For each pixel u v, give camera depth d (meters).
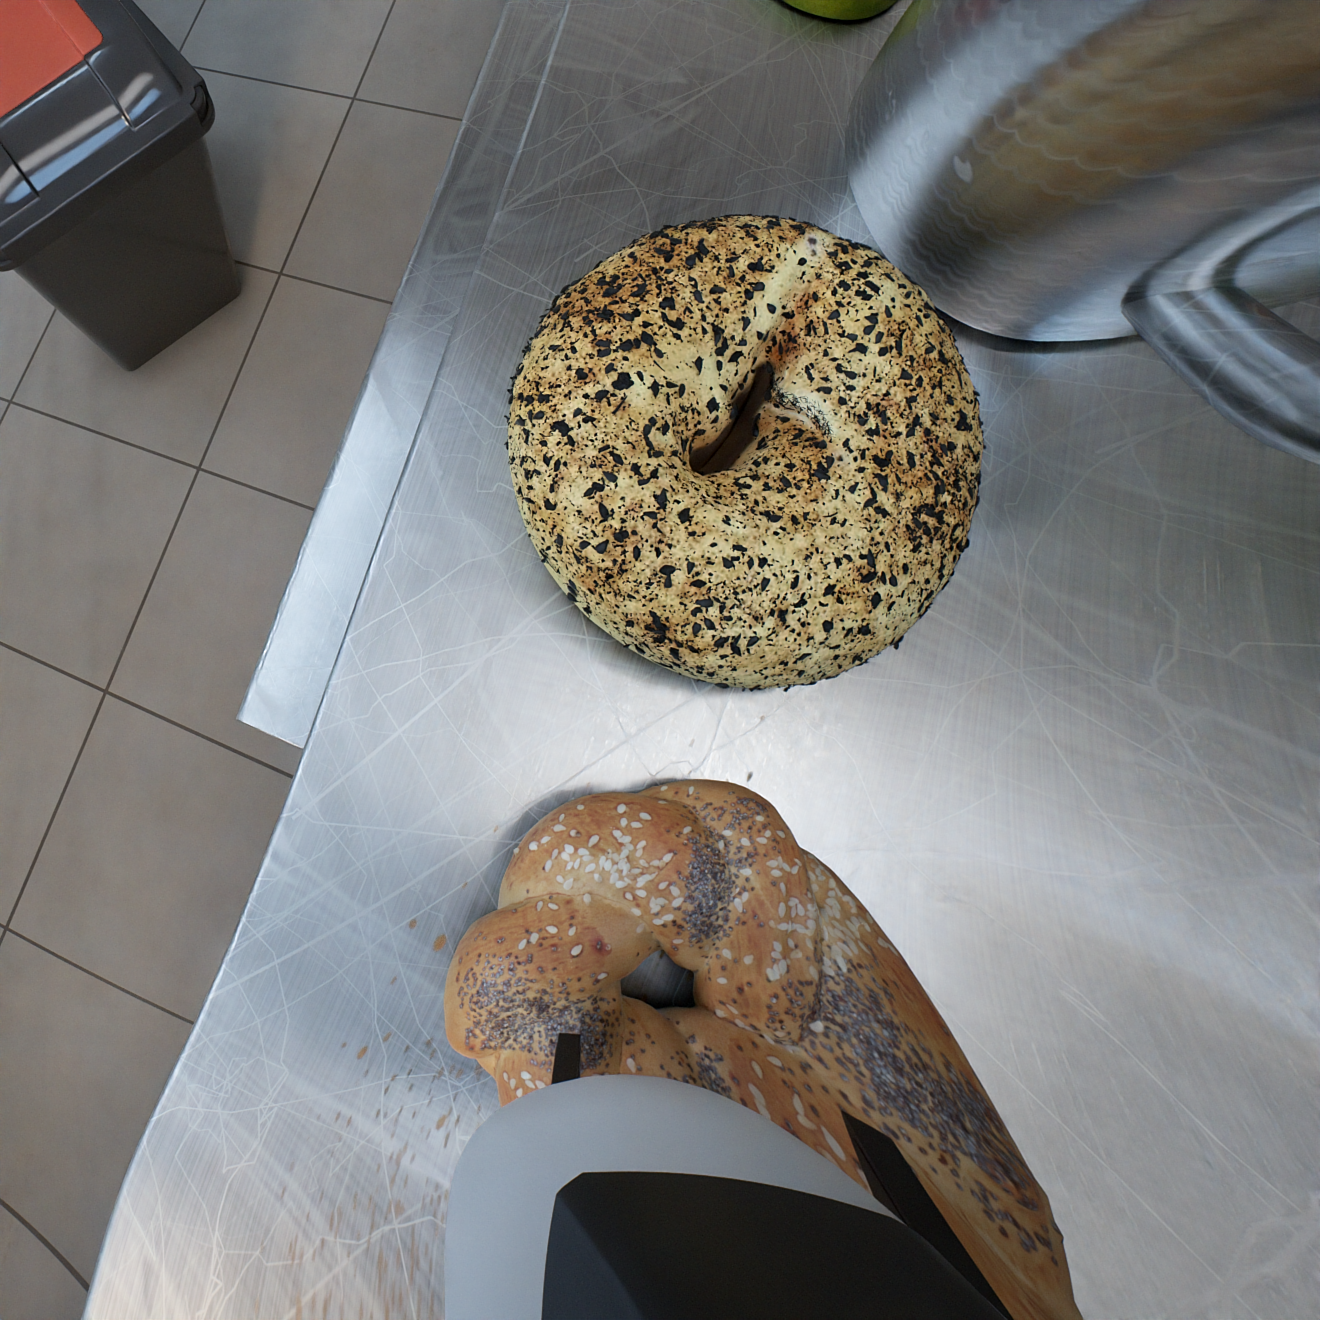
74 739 1.123
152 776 1.089
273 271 1.294
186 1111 0.197
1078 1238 0.169
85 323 1.095
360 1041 0.196
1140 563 0.195
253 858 1.033
